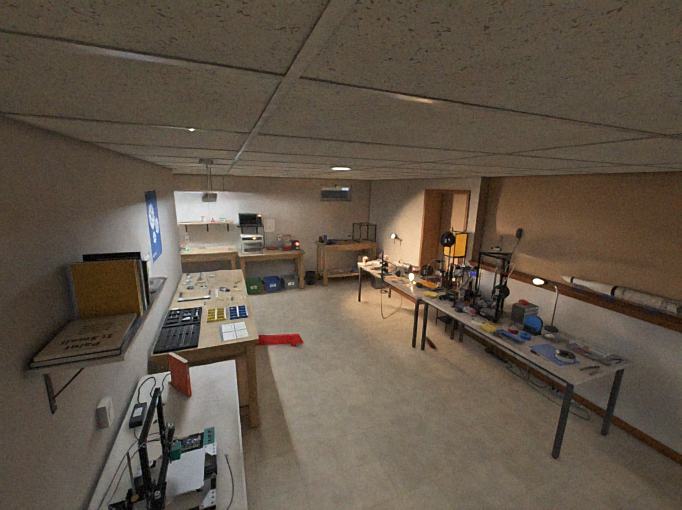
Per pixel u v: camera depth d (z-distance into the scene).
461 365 3.637
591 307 2.880
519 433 2.635
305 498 2.049
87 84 0.566
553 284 2.975
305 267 6.783
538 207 3.451
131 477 1.008
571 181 3.111
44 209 1.027
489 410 2.903
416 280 4.507
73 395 1.136
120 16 0.332
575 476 2.248
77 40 0.390
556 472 2.277
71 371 1.133
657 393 2.470
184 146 1.472
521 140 1.093
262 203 6.135
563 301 3.116
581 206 3.038
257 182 6.012
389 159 1.921
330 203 6.679
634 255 2.669
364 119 0.809
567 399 2.268
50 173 1.078
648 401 2.526
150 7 0.314
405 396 3.074
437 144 1.233
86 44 0.397
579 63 0.429
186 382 1.734
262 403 2.934
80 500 1.137
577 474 2.264
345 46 0.392
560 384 3.188
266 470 2.245
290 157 1.924
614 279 2.818
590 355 2.531
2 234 0.824
